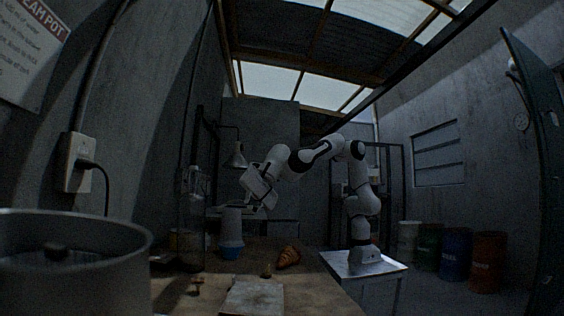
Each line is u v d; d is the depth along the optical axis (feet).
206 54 4.137
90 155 1.057
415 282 5.809
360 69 6.696
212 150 5.561
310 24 5.114
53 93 0.773
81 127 1.069
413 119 10.086
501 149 4.704
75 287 0.216
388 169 10.664
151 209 2.190
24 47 0.477
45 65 0.658
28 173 0.621
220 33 4.932
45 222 0.473
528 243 3.065
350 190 10.242
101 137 1.307
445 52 7.193
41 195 0.708
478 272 3.991
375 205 3.243
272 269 1.863
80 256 0.539
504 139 4.571
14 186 0.517
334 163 13.552
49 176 0.783
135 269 0.380
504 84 4.371
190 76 3.340
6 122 0.462
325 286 1.461
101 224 0.641
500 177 4.688
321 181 13.255
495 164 4.954
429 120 8.790
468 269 4.940
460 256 5.107
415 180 9.981
